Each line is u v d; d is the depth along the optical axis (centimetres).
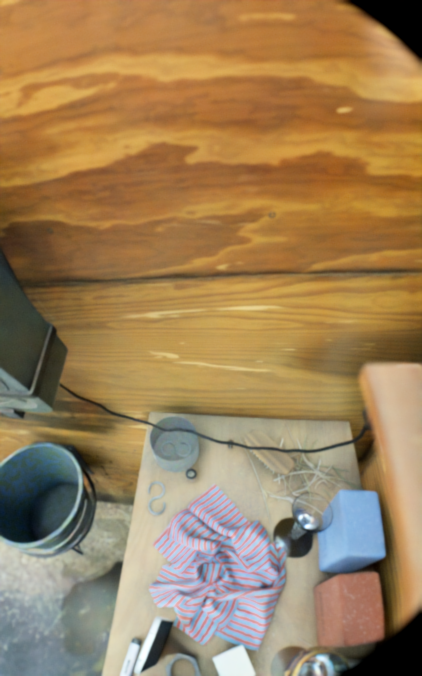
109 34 31.1
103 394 82.6
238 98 33.6
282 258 46.9
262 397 72.1
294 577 55.5
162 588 56.9
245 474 70.0
